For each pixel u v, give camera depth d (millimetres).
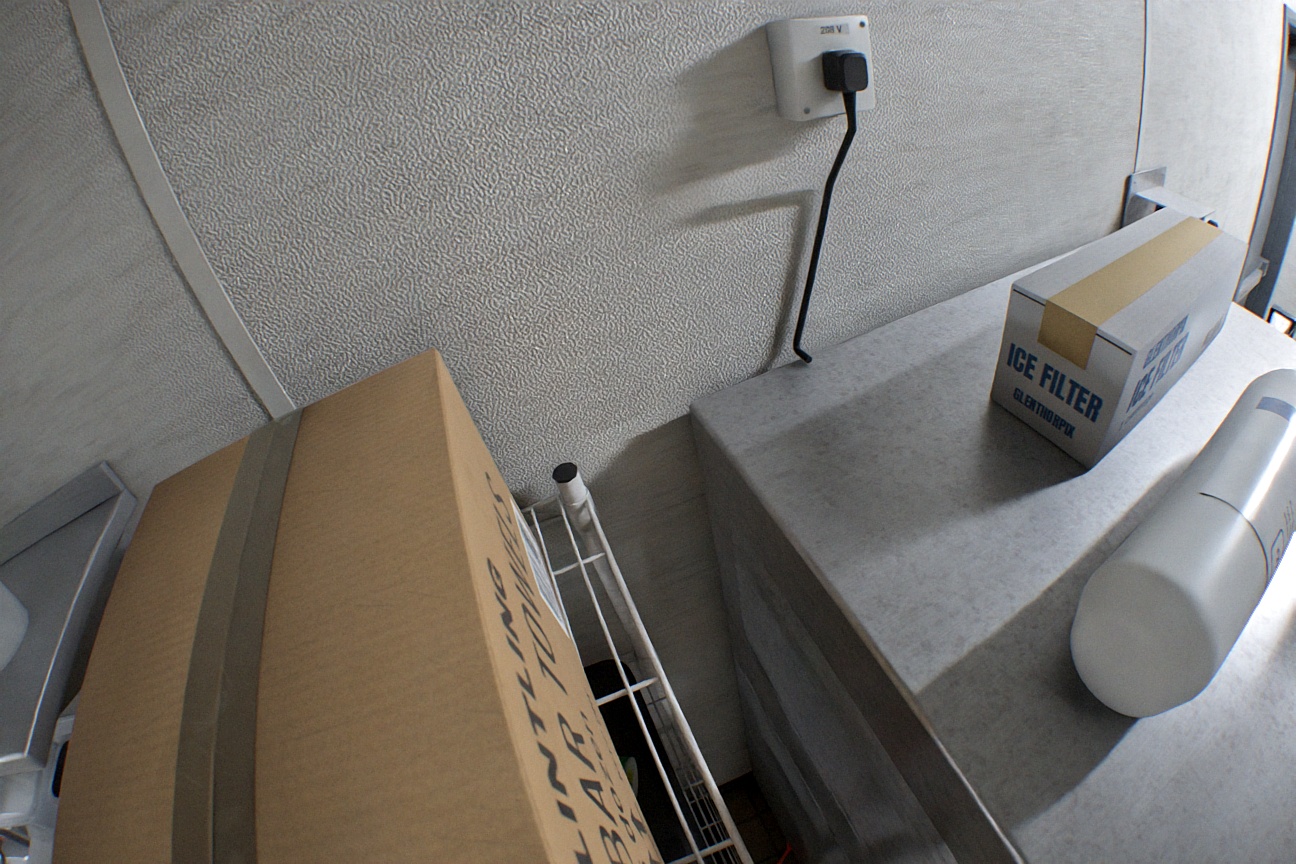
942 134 460
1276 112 681
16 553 335
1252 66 557
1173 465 319
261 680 173
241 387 378
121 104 225
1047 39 421
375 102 305
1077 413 341
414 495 241
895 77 410
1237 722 168
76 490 341
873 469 409
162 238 291
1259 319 403
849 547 361
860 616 320
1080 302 321
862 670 326
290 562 223
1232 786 144
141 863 108
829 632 366
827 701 417
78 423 325
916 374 482
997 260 589
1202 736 176
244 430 399
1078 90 474
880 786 349
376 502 243
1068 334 324
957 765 232
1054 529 321
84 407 322
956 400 444
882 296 557
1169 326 285
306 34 260
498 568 250
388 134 321
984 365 469
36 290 256
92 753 145
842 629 338
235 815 128
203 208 295
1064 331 327
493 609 201
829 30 340
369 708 159
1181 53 483
